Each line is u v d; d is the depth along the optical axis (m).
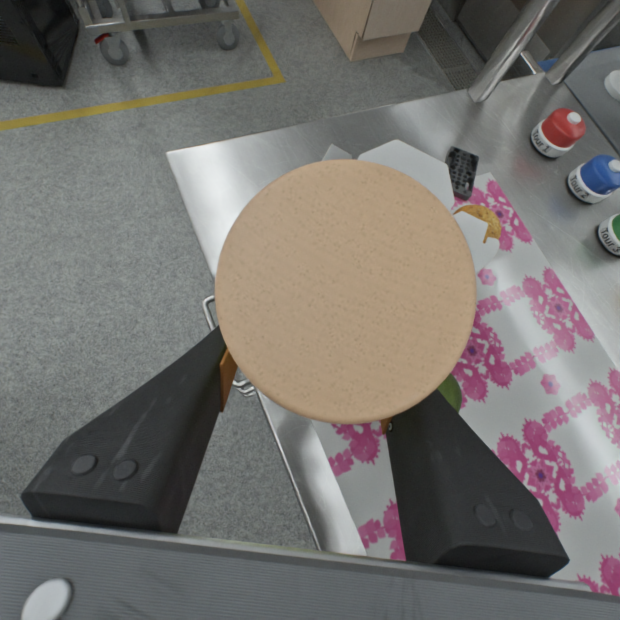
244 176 0.457
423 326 0.070
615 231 0.509
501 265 0.482
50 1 1.378
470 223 0.360
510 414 0.414
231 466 1.146
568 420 0.425
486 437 0.400
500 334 0.446
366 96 1.798
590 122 0.623
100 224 1.328
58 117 1.441
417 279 0.071
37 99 1.451
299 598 0.051
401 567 0.069
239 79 1.682
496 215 0.509
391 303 0.070
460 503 0.072
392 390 0.070
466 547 0.066
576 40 0.578
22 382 1.116
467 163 0.522
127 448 0.070
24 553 0.051
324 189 0.069
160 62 1.629
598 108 0.701
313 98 1.728
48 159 1.375
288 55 1.792
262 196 0.068
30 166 1.352
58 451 0.068
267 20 1.847
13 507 1.012
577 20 1.560
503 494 0.075
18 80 1.430
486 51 1.997
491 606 0.054
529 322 0.460
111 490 0.063
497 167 0.545
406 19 1.700
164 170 1.451
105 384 1.157
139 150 1.460
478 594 0.055
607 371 0.457
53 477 0.063
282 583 0.052
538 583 0.070
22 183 1.325
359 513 0.351
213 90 1.631
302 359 0.068
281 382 0.068
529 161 0.562
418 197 0.071
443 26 2.103
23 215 1.287
